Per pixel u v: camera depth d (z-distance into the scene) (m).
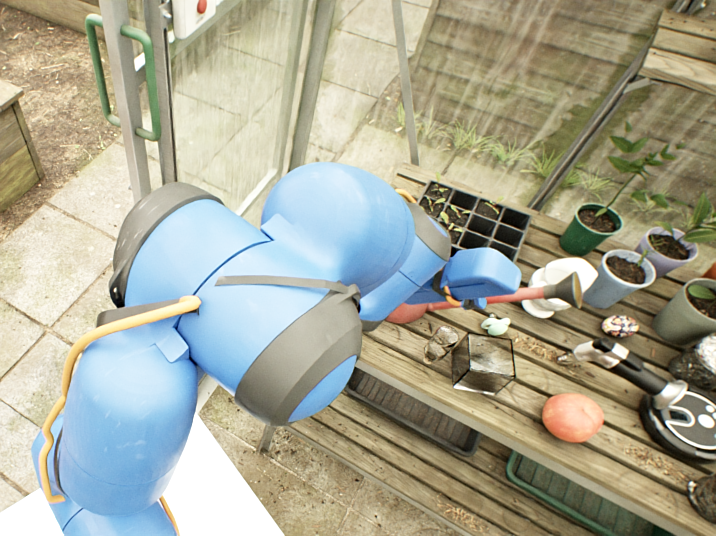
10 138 2.170
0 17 3.261
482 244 1.087
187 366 0.375
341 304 0.348
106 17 0.659
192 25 0.692
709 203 0.928
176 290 0.362
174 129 0.825
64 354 1.927
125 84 0.736
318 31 1.176
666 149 0.922
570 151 1.079
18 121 2.161
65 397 0.447
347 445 1.403
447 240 0.648
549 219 1.163
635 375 0.869
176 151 0.864
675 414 0.879
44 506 0.913
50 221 2.301
